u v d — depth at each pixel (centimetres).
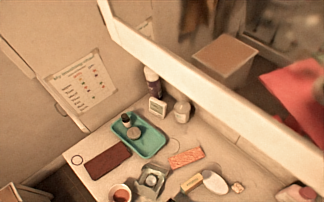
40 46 50.1
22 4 42.2
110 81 73.6
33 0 43.0
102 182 75.0
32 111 116.9
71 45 55.4
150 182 72.1
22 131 121.0
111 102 81.8
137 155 79.2
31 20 45.1
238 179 72.0
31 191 131.0
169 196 70.9
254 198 68.5
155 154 78.9
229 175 73.0
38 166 150.3
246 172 73.0
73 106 69.9
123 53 69.3
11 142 120.7
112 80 74.1
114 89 77.8
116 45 65.2
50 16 47.2
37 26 46.7
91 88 69.9
